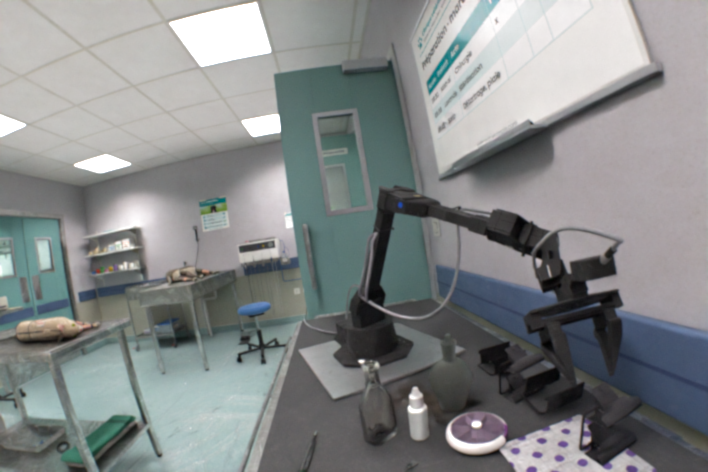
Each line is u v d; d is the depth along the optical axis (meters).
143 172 4.122
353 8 1.737
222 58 2.019
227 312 4.273
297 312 4.351
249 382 2.483
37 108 1.783
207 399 2.201
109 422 1.328
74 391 2.336
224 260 4.256
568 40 0.426
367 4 1.711
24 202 2.836
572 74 0.443
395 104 1.543
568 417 0.382
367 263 0.755
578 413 0.383
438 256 1.410
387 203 0.644
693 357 0.281
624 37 0.318
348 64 1.473
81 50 1.420
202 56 1.926
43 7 0.999
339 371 0.717
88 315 3.804
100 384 2.526
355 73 1.524
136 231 4.135
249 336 3.742
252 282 4.293
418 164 1.476
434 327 0.945
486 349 0.605
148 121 2.692
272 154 4.275
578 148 0.489
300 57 2.250
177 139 3.354
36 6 0.973
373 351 0.746
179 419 1.893
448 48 0.883
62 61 1.437
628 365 0.400
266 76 2.444
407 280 1.568
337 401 0.590
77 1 1.068
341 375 0.693
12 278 2.573
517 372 0.461
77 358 3.407
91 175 3.673
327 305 1.542
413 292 1.572
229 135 3.645
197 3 1.406
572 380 0.339
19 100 1.591
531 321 0.382
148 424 1.436
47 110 1.868
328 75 1.515
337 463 0.400
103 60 1.599
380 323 0.791
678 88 0.271
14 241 2.662
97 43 1.423
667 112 0.297
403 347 0.784
